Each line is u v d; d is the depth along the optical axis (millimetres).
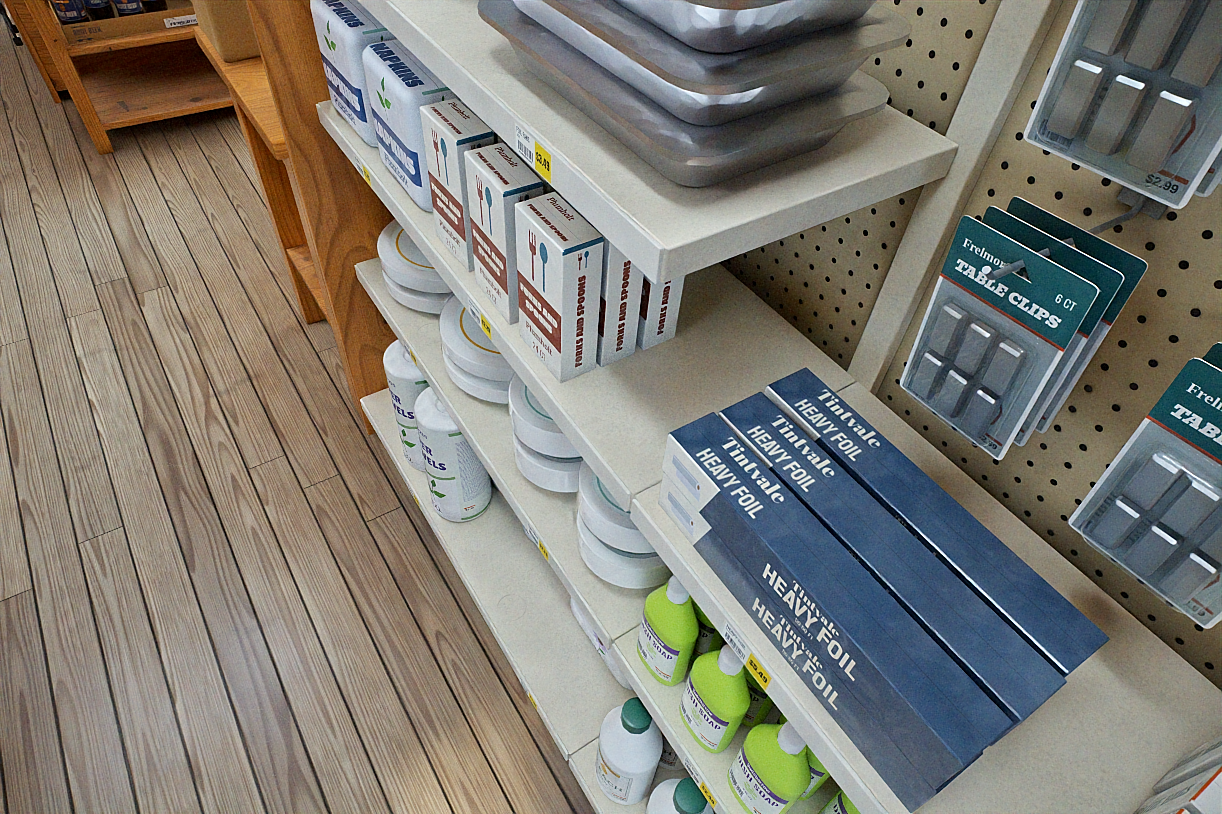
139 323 1937
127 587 1449
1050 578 676
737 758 787
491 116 648
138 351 1870
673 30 485
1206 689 614
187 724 1288
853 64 542
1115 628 646
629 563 921
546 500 1074
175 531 1537
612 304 760
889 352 784
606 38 502
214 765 1248
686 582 672
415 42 731
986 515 718
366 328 1526
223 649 1379
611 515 868
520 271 772
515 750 1291
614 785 1069
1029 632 528
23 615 1400
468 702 1341
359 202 1335
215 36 1345
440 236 951
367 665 1374
